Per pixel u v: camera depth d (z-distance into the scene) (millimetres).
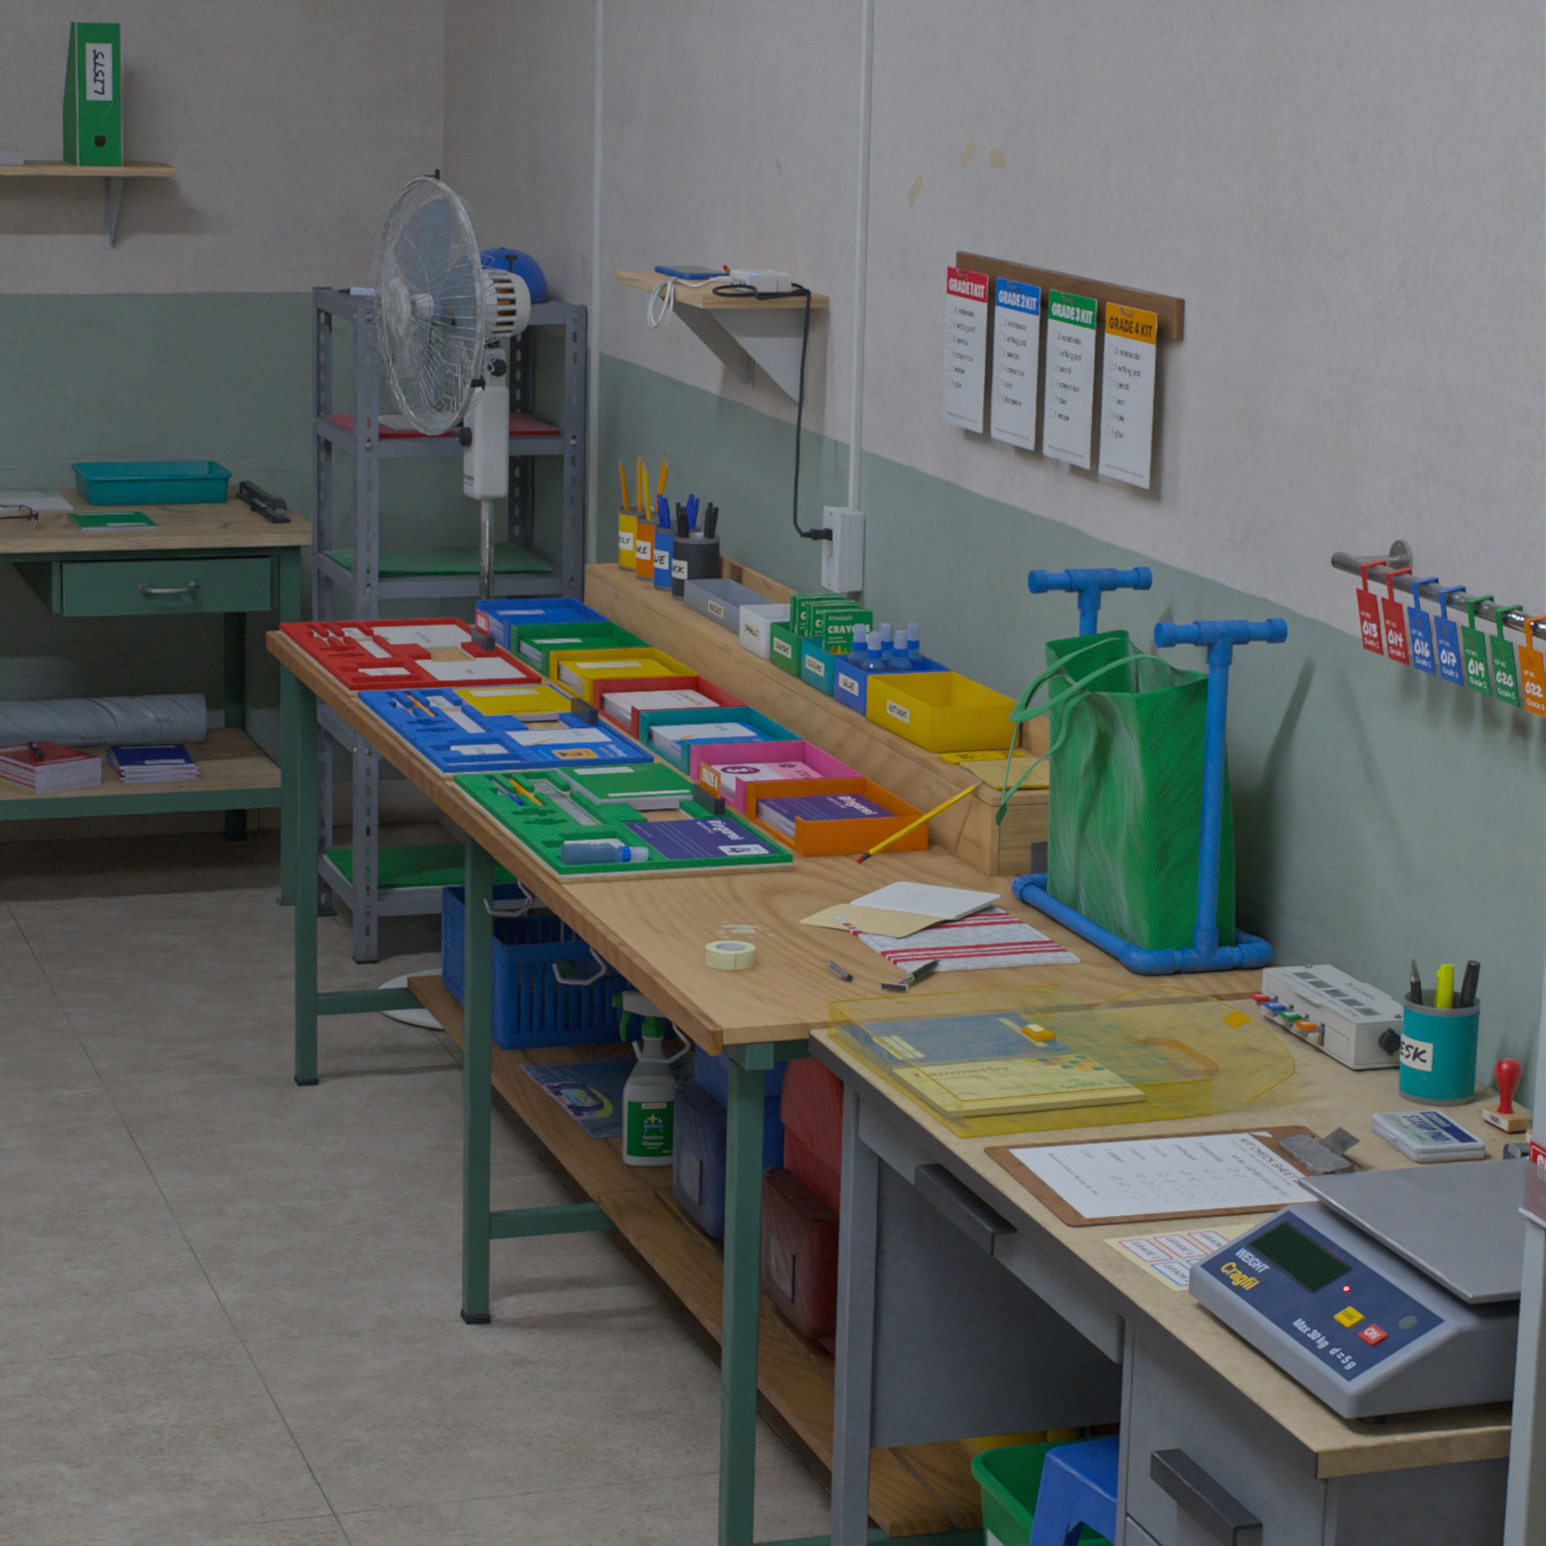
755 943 4248
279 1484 4619
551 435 6960
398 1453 4723
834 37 5555
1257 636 4100
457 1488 4620
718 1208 4923
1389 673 3995
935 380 5225
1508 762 3764
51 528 7218
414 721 5336
